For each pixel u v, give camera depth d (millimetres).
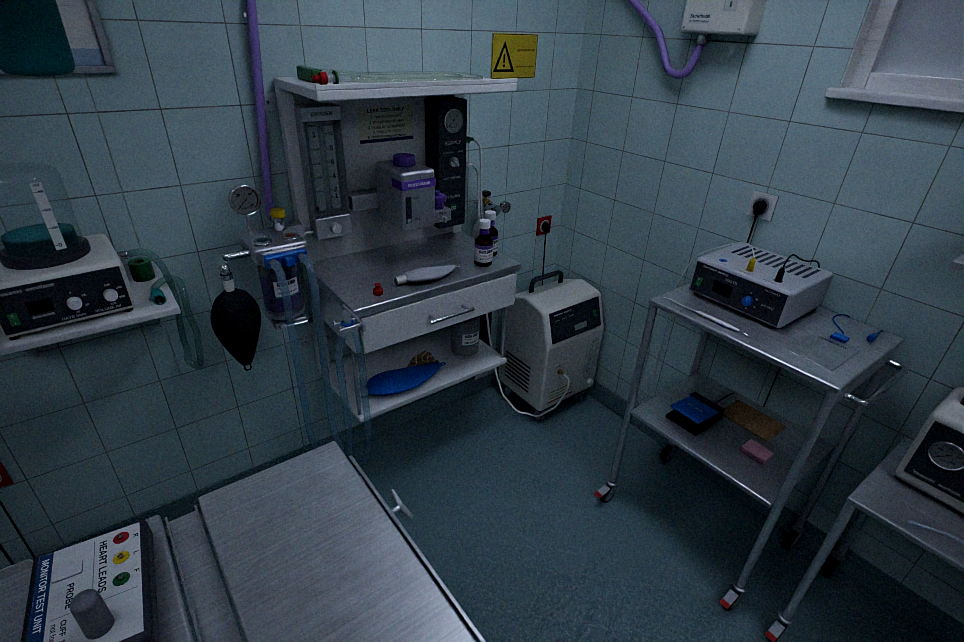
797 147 1580
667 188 1973
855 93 1410
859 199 1490
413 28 1667
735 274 1522
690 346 2089
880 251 1485
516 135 2100
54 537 1677
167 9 1285
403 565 848
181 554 885
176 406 1733
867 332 1488
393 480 2120
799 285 1450
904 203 1410
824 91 1485
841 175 1509
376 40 1614
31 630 692
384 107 1689
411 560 856
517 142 2118
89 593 671
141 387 1638
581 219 2370
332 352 2015
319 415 2109
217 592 830
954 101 1260
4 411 1443
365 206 1740
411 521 1951
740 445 1689
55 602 726
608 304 2383
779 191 1656
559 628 1626
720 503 2079
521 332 2303
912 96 1320
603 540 1909
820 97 1497
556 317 2182
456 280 1689
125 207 1408
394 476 2139
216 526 899
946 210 1345
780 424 1781
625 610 1684
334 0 1497
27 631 692
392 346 2123
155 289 1329
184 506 1908
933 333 1440
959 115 1277
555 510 2019
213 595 825
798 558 1875
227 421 1870
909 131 1360
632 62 1943
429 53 1734
